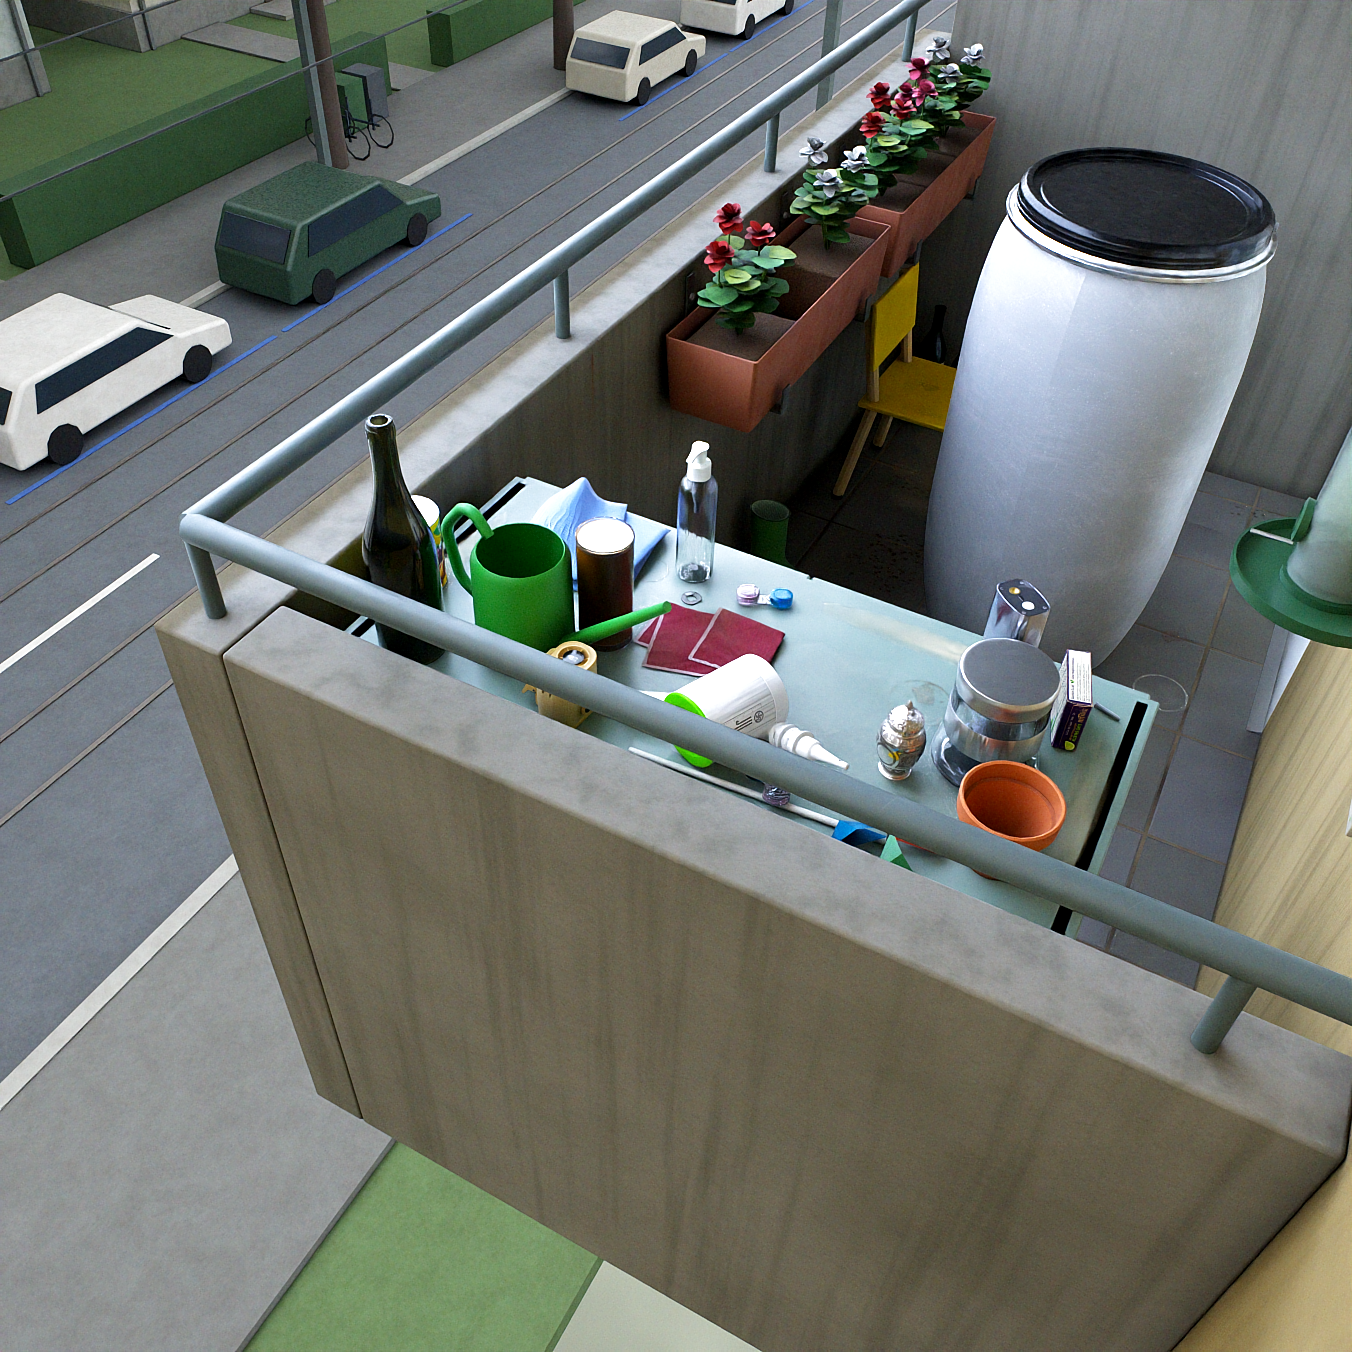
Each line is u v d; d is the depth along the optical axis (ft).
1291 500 10.295
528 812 4.059
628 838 3.878
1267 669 8.780
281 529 4.934
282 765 4.697
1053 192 6.978
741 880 3.765
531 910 4.455
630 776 4.053
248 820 5.149
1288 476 10.256
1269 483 10.369
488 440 5.523
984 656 4.156
